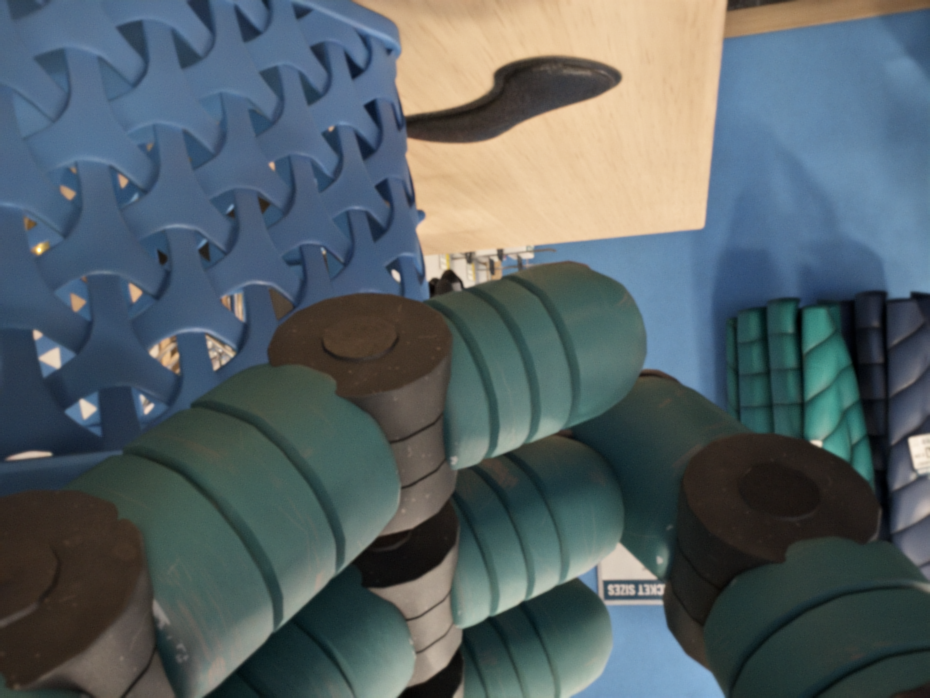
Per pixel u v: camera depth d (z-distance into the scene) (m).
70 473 0.160
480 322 0.132
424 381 0.121
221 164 0.196
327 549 0.113
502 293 0.138
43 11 0.166
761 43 2.492
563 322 0.135
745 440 0.160
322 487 0.112
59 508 0.101
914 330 1.930
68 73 0.170
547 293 0.137
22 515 0.100
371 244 0.235
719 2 0.255
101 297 0.170
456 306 0.135
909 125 2.405
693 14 0.262
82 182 0.169
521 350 0.132
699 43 0.285
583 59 0.292
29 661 0.085
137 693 0.094
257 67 0.210
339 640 0.134
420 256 0.262
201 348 0.188
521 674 0.176
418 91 0.315
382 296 0.137
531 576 0.156
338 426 0.115
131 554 0.095
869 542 0.141
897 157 2.412
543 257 2.641
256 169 0.204
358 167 0.234
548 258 2.637
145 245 0.338
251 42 0.209
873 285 2.429
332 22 0.231
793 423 2.008
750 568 0.141
